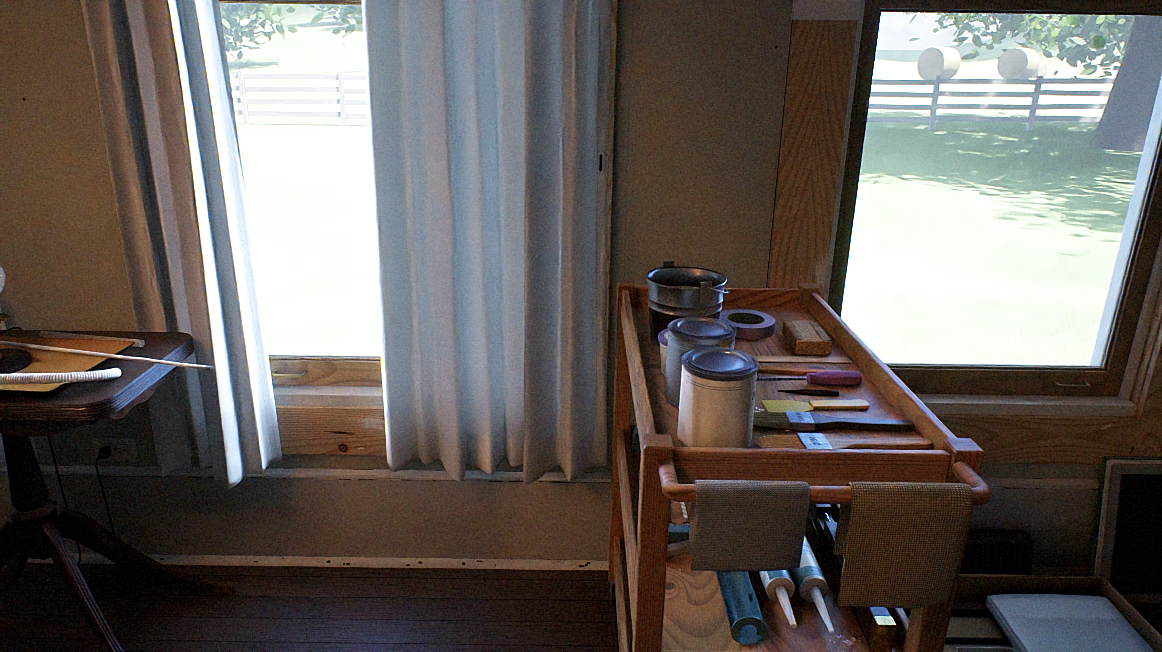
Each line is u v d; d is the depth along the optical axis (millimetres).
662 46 1759
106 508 2094
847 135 1848
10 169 1857
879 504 945
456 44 1690
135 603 2028
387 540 2174
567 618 1995
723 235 1903
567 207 1767
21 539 1744
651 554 1073
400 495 2126
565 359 1899
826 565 1413
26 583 2097
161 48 1637
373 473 2112
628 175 1855
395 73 1732
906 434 1170
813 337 1477
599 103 1757
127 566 1900
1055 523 2147
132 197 1773
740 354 1125
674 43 1757
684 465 1037
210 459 2009
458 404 1899
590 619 1993
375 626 1959
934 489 949
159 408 1925
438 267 1826
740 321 1638
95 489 2124
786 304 1748
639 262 1926
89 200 1881
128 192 1765
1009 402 2052
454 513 2144
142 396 1648
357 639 1915
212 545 2182
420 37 1713
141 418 2074
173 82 1664
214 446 1919
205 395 1876
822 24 1725
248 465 1983
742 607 1297
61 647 1877
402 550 2185
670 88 1789
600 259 1873
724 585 1348
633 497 1620
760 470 1039
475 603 2045
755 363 1108
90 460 2117
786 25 1743
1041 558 2185
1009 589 2057
